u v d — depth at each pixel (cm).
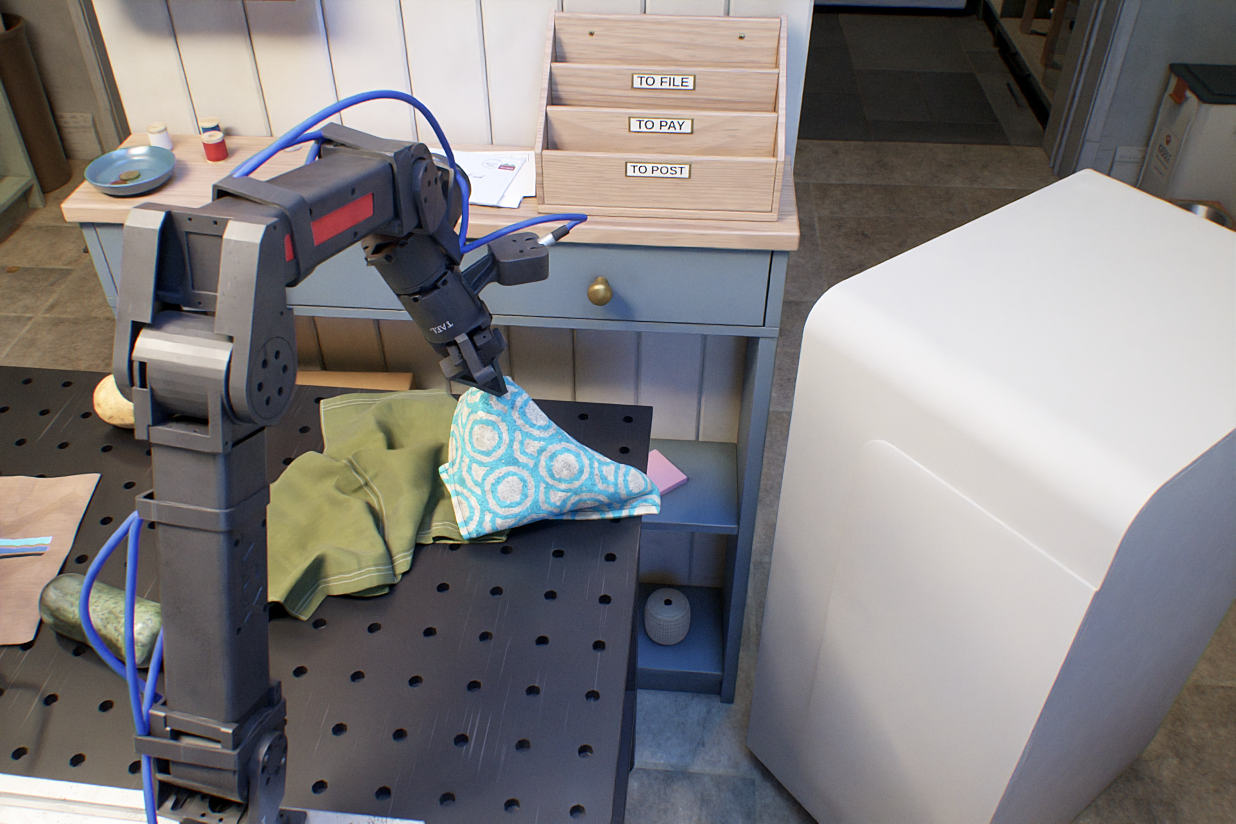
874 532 111.0
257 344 56.9
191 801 68.6
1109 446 87.7
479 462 98.5
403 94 72.5
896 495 105.7
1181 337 100.1
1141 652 115.8
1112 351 98.3
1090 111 291.2
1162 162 282.2
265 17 121.2
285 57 124.2
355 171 70.4
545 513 101.3
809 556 123.7
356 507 101.4
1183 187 275.5
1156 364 96.7
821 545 120.8
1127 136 295.0
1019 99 359.4
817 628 128.4
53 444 113.5
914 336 100.6
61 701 87.5
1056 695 100.3
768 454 216.1
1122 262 110.9
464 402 100.2
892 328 101.9
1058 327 101.4
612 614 94.8
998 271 109.5
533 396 154.5
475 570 99.1
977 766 111.7
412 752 83.9
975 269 109.8
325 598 96.4
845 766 134.7
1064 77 311.9
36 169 302.4
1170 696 146.7
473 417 97.5
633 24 115.0
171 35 123.7
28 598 94.9
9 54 282.7
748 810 154.2
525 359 150.1
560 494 100.4
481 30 120.4
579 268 117.6
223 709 63.6
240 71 125.7
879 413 103.7
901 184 310.6
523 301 121.1
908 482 103.5
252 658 64.8
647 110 111.5
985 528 97.0
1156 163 285.9
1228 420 90.3
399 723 86.0
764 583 188.6
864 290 106.8
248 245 55.7
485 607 95.5
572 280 118.7
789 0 115.2
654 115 111.6
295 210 61.6
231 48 124.0
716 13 116.7
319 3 120.0
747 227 112.5
